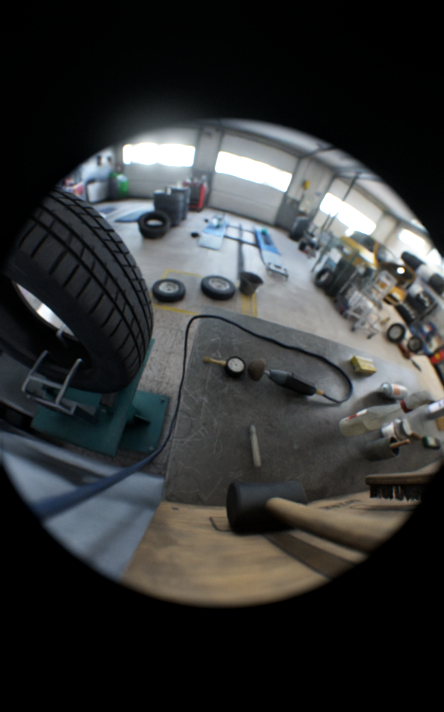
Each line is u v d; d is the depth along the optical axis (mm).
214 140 3639
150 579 57
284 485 192
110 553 96
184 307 1849
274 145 3600
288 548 108
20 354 332
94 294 190
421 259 3621
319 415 448
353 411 486
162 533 128
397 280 3832
